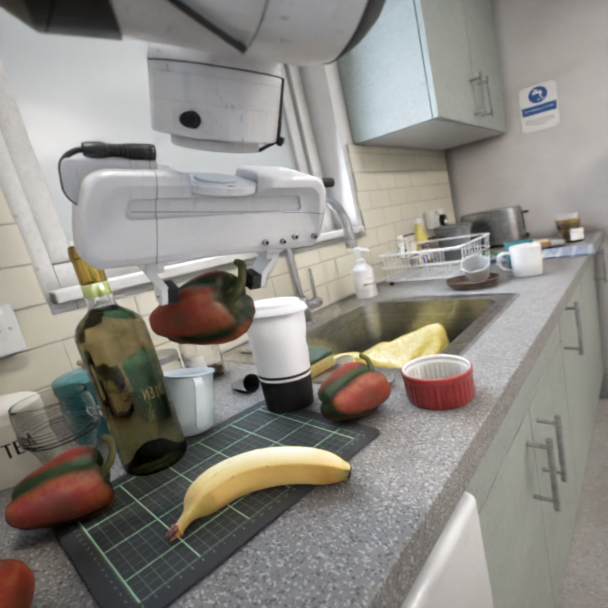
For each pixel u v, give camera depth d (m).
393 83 1.298
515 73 1.816
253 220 0.334
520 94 1.827
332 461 0.386
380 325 1.197
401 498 0.357
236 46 0.176
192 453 0.501
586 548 1.194
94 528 0.391
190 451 0.507
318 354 0.701
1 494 0.493
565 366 1.120
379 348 0.985
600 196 1.769
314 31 0.185
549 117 1.789
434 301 1.080
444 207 2.047
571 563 1.156
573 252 1.350
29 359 0.662
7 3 0.149
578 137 1.752
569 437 1.122
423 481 0.374
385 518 0.337
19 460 0.506
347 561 0.302
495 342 0.689
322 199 0.360
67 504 0.374
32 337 0.667
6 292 0.643
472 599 0.406
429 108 1.256
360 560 0.301
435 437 0.441
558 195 1.860
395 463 0.409
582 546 1.203
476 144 1.998
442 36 1.303
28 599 0.282
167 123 0.262
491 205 2.043
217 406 0.639
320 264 1.257
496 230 1.827
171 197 0.285
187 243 0.309
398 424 0.483
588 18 1.617
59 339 0.697
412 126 1.325
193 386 0.535
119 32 0.169
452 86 1.353
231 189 0.294
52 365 0.687
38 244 0.774
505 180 1.971
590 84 1.675
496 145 1.948
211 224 0.313
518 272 1.150
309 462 0.385
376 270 1.512
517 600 0.667
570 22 1.653
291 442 0.483
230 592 0.294
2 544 0.397
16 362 0.648
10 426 0.500
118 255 0.282
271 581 0.297
